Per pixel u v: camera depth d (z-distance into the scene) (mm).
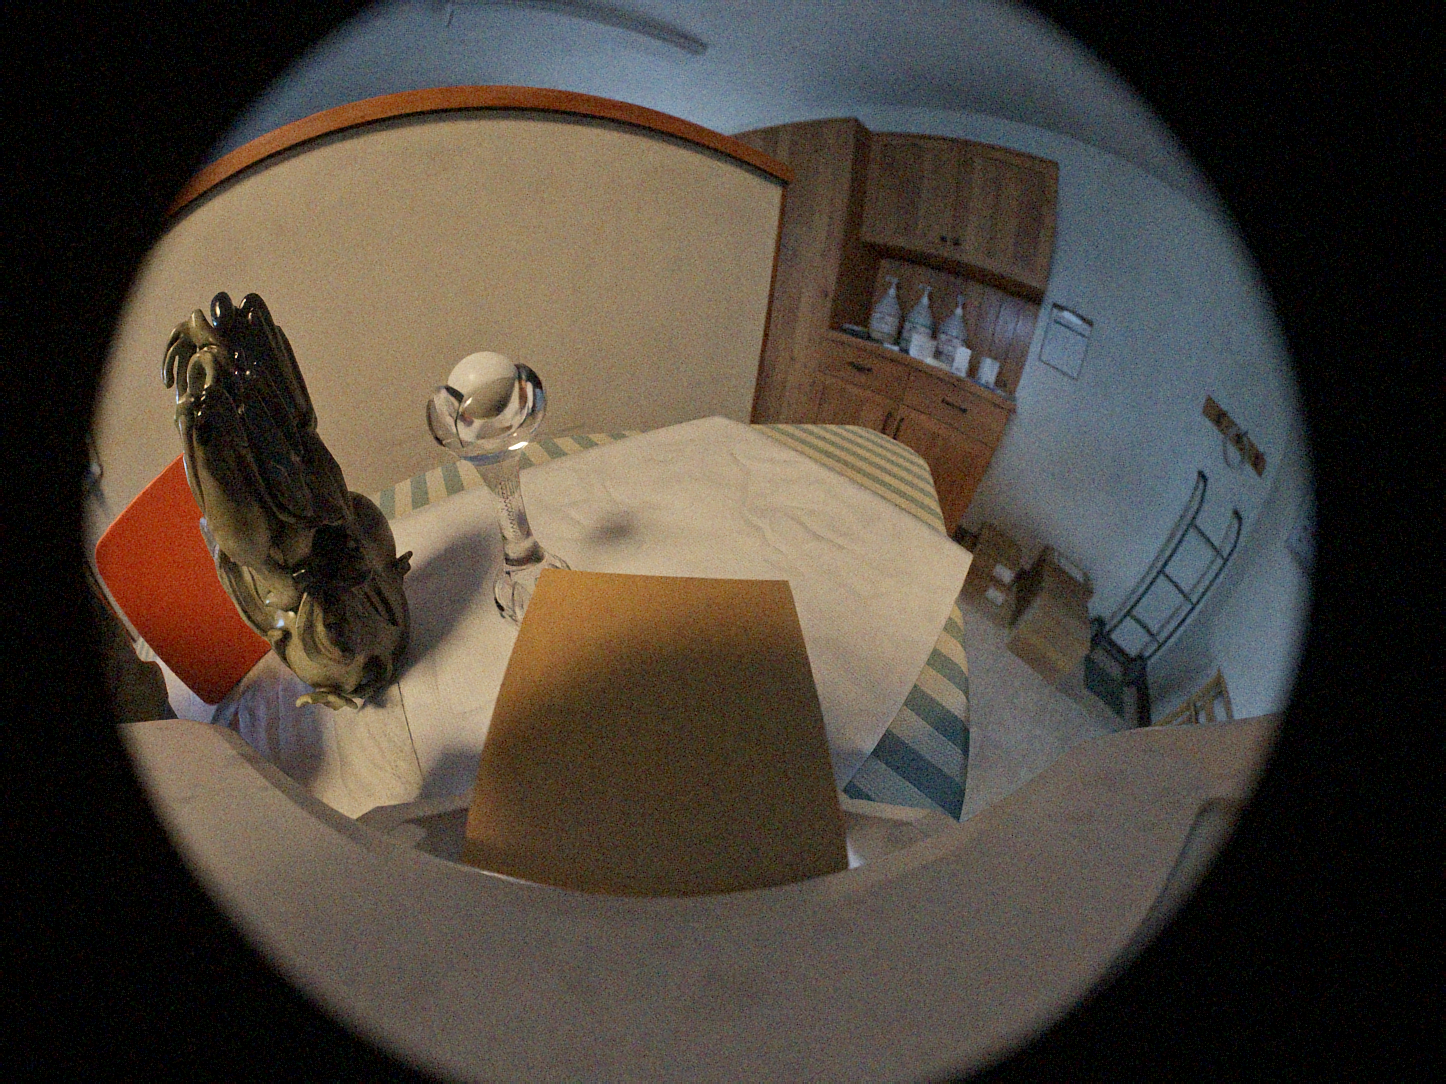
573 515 195
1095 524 1015
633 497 214
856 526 211
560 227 266
